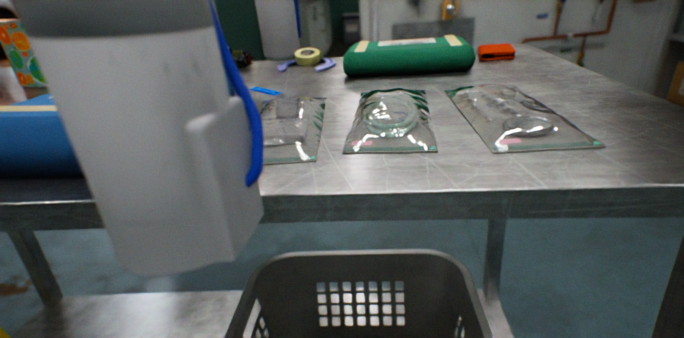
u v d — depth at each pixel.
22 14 0.202
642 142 0.393
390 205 0.344
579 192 0.328
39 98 0.455
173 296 1.276
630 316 1.356
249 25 4.464
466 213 0.343
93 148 0.223
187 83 0.222
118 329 1.174
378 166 0.385
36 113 0.397
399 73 0.742
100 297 1.302
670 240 1.698
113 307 1.256
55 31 0.197
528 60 0.770
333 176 0.371
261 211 0.311
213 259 0.263
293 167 0.396
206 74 0.232
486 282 1.159
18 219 0.374
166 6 0.206
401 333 1.061
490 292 1.167
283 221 0.359
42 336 1.178
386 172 0.372
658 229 1.768
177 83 0.218
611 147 0.388
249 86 0.742
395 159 0.398
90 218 0.369
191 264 0.257
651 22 2.648
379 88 0.668
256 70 0.883
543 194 0.331
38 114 0.393
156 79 0.212
